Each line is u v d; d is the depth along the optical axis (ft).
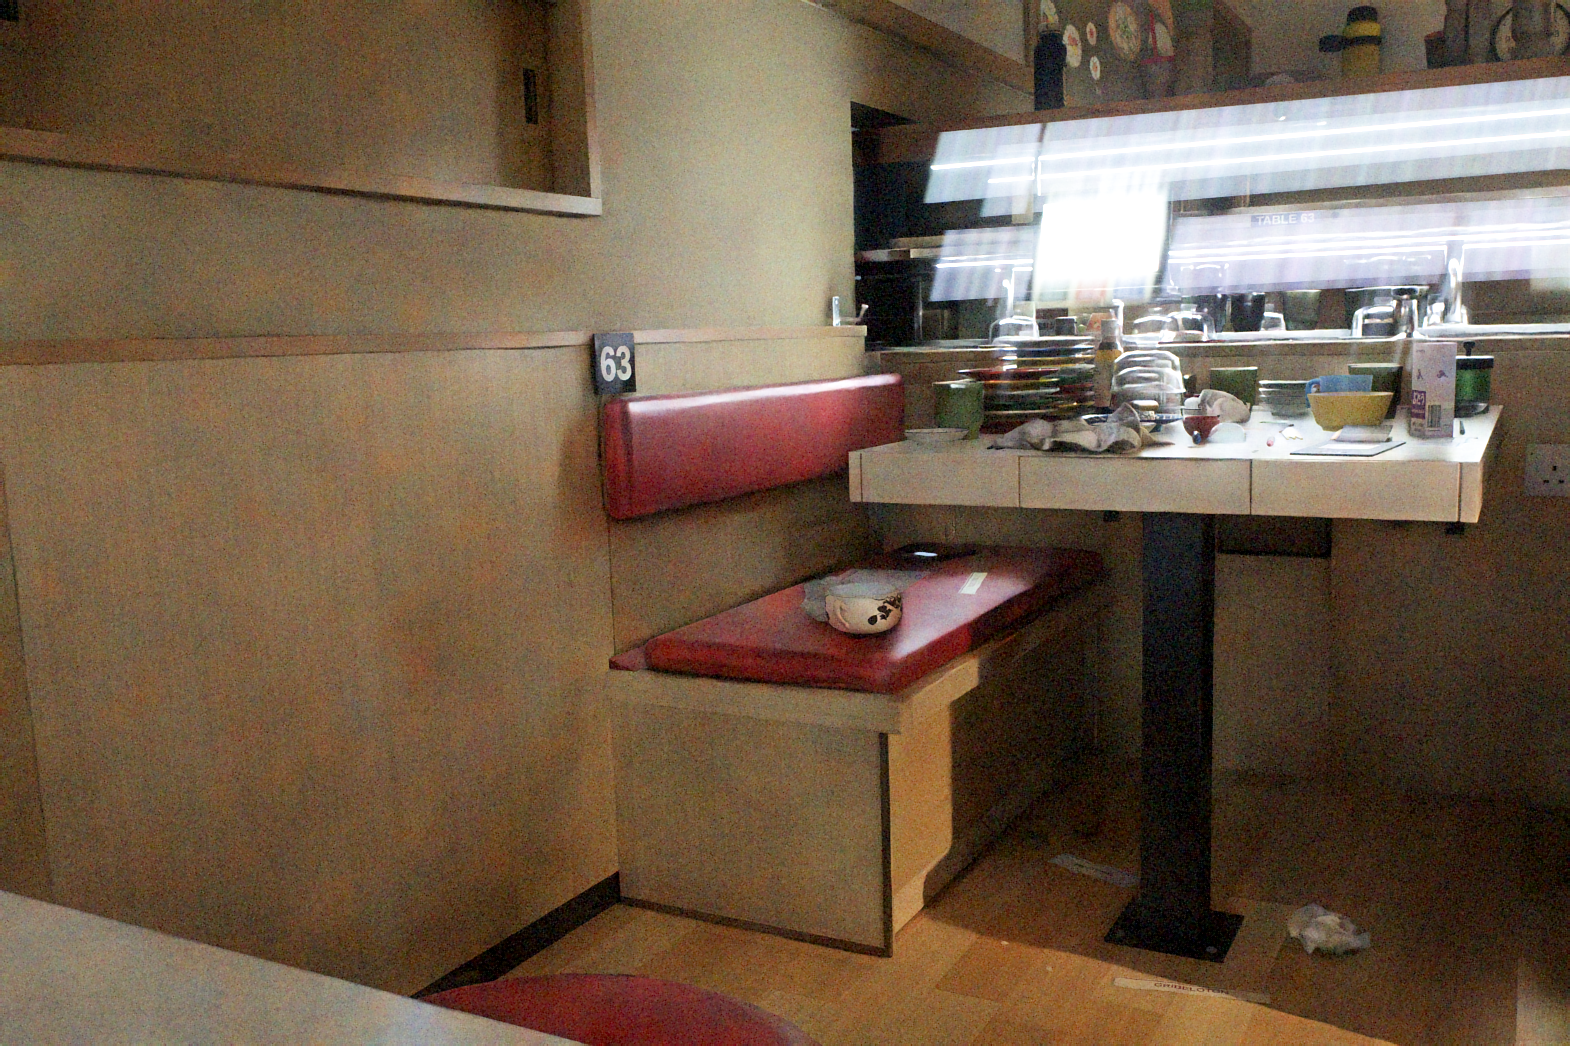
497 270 5.887
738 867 6.430
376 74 5.373
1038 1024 5.508
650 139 6.843
